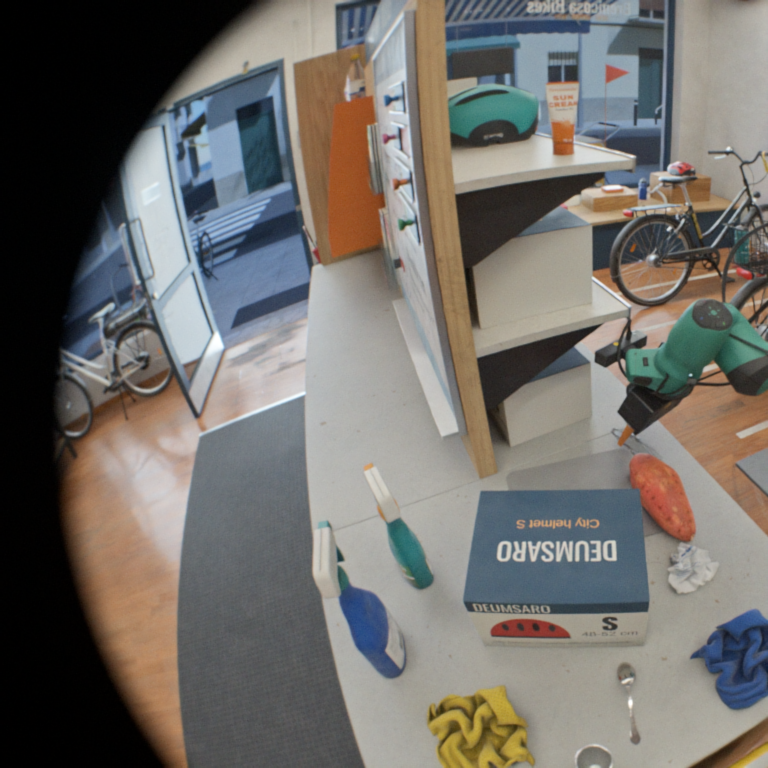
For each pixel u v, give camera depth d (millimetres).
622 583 660
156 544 1738
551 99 725
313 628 1572
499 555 690
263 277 4411
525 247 829
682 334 808
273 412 2572
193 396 2474
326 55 1400
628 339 973
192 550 1753
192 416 2550
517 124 939
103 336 2165
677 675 696
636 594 647
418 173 615
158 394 2768
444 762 548
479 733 582
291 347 3164
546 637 704
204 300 2832
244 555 1783
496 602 633
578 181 763
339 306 1649
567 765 584
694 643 738
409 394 1224
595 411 1174
